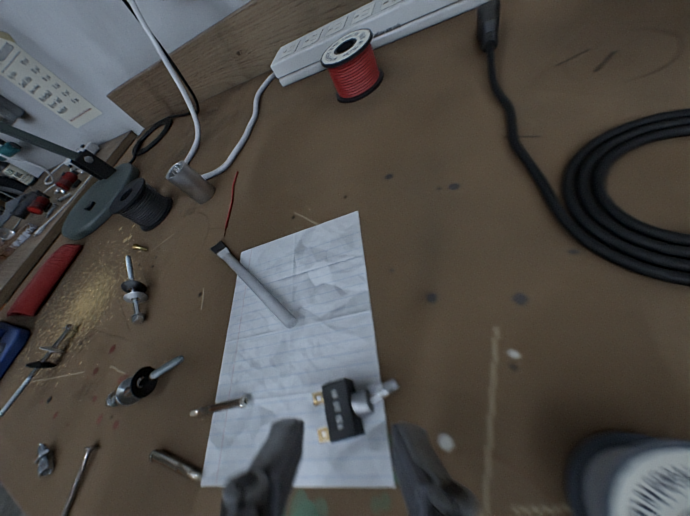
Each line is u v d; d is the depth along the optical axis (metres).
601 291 0.126
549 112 0.187
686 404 0.099
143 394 0.208
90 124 0.762
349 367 0.158
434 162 0.210
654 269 0.118
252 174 0.325
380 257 0.188
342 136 0.282
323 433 0.147
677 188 0.133
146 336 0.258
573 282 0.133
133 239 0.380
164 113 0.626
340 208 0.230
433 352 0.144
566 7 0.232
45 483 0.219
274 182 0.295
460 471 0.116
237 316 0.218
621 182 0.145
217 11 0.448
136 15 0.355
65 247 0.438
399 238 0.189
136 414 0.214
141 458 0.191
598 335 0.119
